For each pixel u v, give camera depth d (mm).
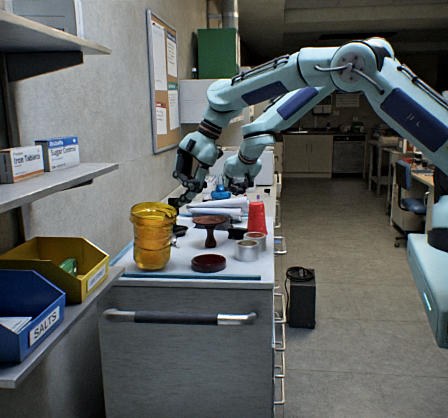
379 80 800
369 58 801
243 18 4871
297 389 2157
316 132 8539
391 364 2356
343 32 6758
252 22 5105
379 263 3871
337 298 3175
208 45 2816
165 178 2179
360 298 3170
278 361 2396
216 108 1062
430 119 760
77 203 1231
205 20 3280
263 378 1136
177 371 1154
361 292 3272
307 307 2715
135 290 1115
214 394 1159
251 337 1114
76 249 957
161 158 2101
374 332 2692
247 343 1119
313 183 7958
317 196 6799
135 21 1704
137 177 1749
